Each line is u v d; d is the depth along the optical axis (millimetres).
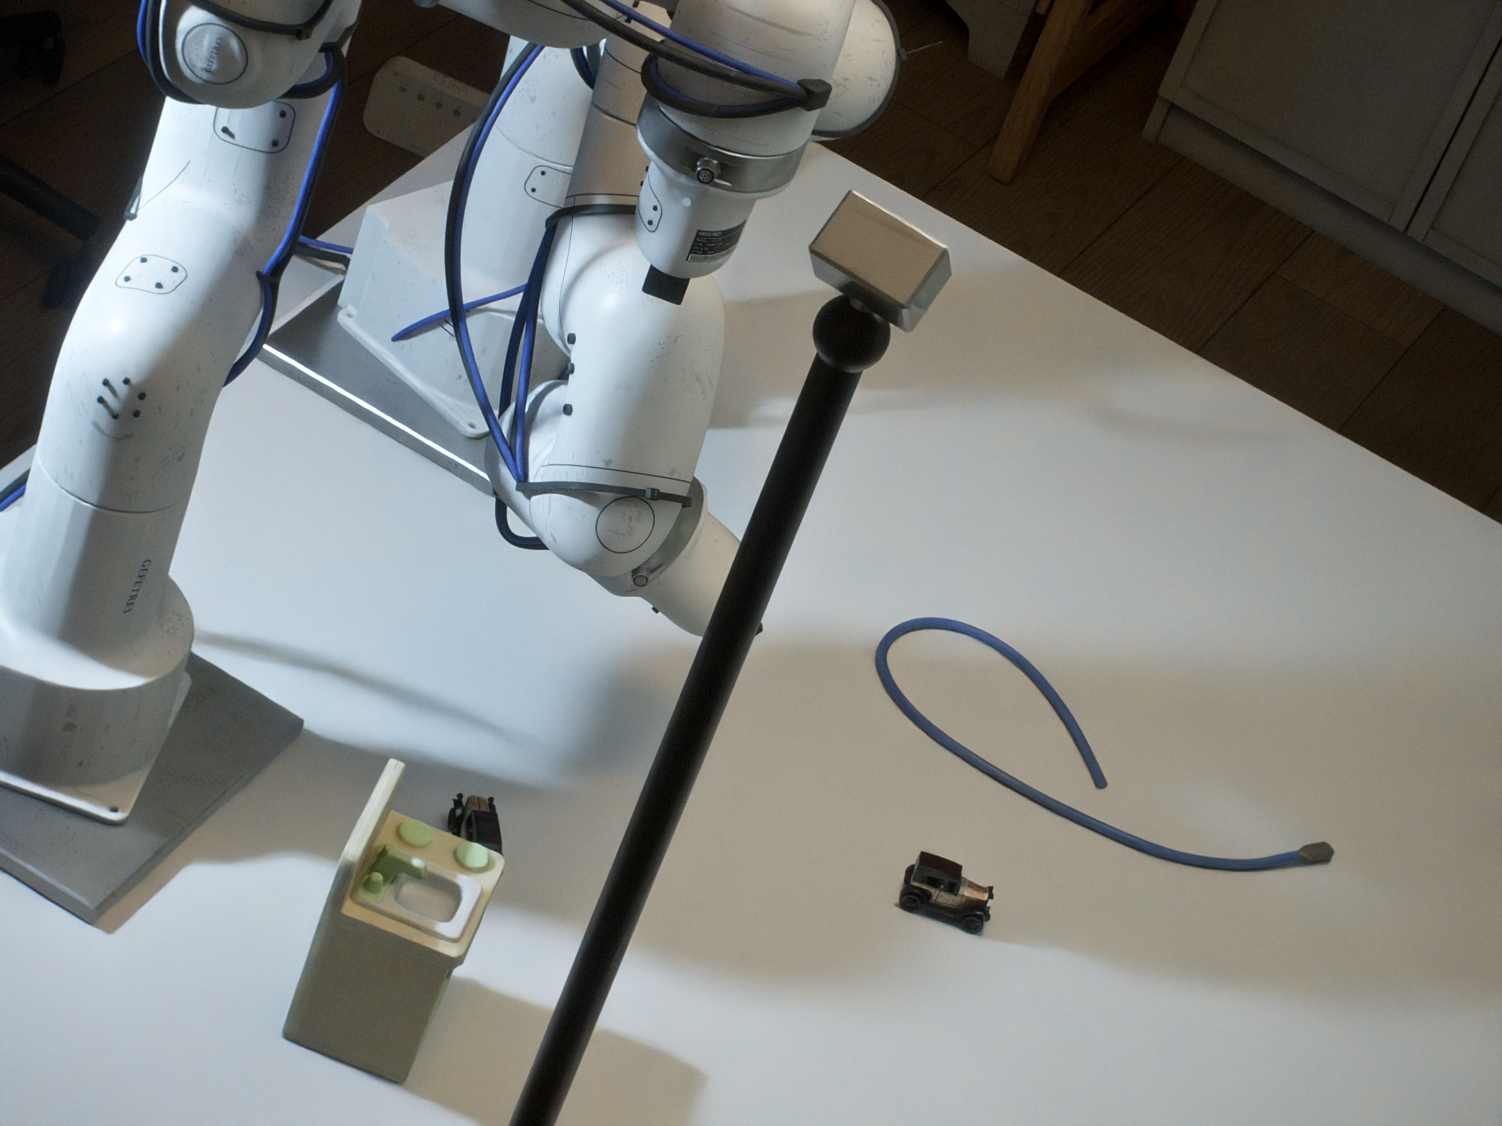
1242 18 4674
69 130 4132
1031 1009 2195
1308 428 2738
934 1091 2121
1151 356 2746
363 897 1955
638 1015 2095
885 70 2145
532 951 2107
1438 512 2707
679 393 2036
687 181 1818
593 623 2333
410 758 2194
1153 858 2328
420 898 1986
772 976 2150
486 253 2391
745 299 2643
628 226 2047
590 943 1592
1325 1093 2217
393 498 2365
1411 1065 2259
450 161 2665
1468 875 2410
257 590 2262
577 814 2201
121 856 2048
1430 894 2384
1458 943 2356
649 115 1823
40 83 4181
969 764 2342
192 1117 1945
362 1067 2003
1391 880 2382
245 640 2226
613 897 1575
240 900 2069
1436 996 2312
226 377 1982
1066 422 2650
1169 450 2663
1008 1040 2170
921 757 2333
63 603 2017
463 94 4253
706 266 1851
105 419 1945
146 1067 1961
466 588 2321
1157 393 2712
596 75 2117
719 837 2223
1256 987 2268
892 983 2176
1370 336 4629
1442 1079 2258
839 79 2131
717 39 1776
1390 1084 2240
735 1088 2076
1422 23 4572
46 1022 1963
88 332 1937
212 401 1967
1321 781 2436
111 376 1930
